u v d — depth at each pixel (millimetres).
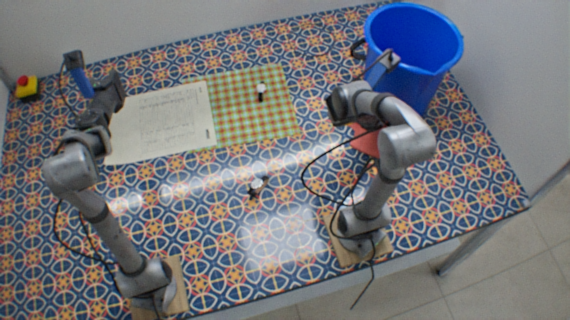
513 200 1097
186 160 1172
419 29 1184
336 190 1120
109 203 1100
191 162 1169
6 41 1182
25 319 920
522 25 961
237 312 1406
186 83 1323
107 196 1111
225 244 1041
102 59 1387
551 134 959
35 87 1278
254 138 1208
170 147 1195
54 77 1354
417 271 1711
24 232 1048
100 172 1151
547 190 997
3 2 1069
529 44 956
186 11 1335
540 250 1740
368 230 937
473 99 1264
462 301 1634
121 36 1334
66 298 956
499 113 1152
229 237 1051
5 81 1290
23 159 1175
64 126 1240
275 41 1424
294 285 985
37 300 949
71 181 607
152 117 1253
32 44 1231
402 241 1041
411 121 630
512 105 1086
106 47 1350
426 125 625
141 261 831
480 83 1207
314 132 1221
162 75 1346
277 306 1418
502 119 1145
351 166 1160
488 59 1138
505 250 1747
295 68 1356
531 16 920
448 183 1128
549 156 983
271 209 1092
